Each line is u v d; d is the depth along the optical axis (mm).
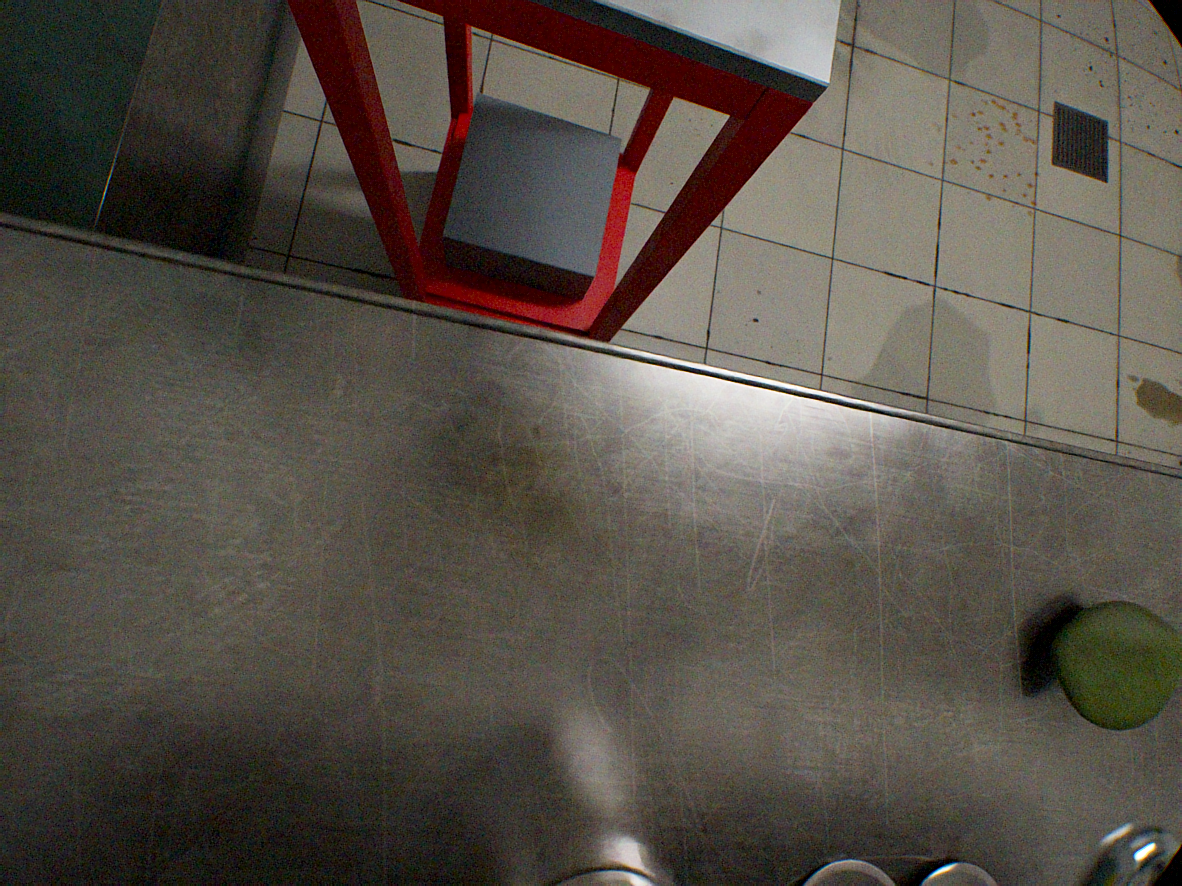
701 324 1149
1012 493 199
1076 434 1321
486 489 161
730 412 179
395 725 149
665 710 165
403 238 615
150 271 149
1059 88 1431
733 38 299
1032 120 1399
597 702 161
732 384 180
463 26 700
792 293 1201
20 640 134
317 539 150
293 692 145
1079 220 1395
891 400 1225
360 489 154
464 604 156
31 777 132
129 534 141
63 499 139
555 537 163
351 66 366
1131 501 209
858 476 186
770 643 174
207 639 142
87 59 613
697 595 170
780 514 179
